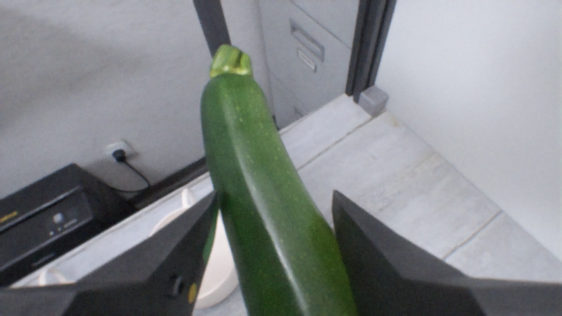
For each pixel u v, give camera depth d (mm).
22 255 720
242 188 118
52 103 758
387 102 436
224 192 123
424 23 315
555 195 290
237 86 135
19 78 678
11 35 615
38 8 609
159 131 1024
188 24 812
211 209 113
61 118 798
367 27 347
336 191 122
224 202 123
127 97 864
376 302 86
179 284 81
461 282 57
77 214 764
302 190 123
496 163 329
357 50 386
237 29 910
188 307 96
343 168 400
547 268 321
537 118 267
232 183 121
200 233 102
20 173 845
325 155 412
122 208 1008
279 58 941
